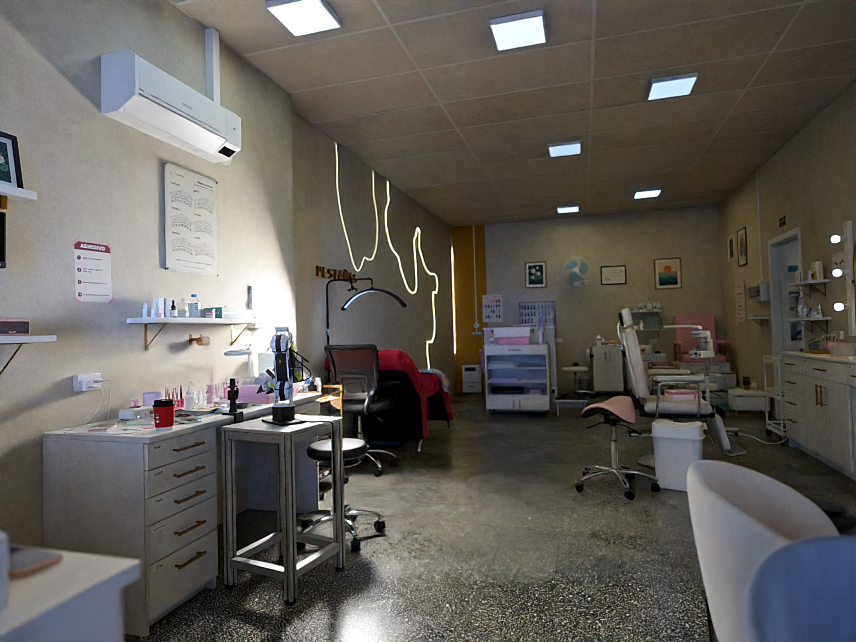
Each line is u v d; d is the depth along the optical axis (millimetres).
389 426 5152
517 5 3120
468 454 4856
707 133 5322
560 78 4053
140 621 2043
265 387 2663
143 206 2758
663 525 3017
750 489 1392
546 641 1935
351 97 4279
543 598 2242
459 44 3529
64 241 2329
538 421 6457
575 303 9151
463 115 4705
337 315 5159
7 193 2021
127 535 2068
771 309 6254
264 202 3818
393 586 2384
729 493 1362
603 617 2084
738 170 6649
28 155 2190
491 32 3396
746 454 4576
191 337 3057
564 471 4198
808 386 4319
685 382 4040
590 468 3901
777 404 6193
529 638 1957
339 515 2544
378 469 4207
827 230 4792
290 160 4183
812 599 790
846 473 3874
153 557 2058
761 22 3369
